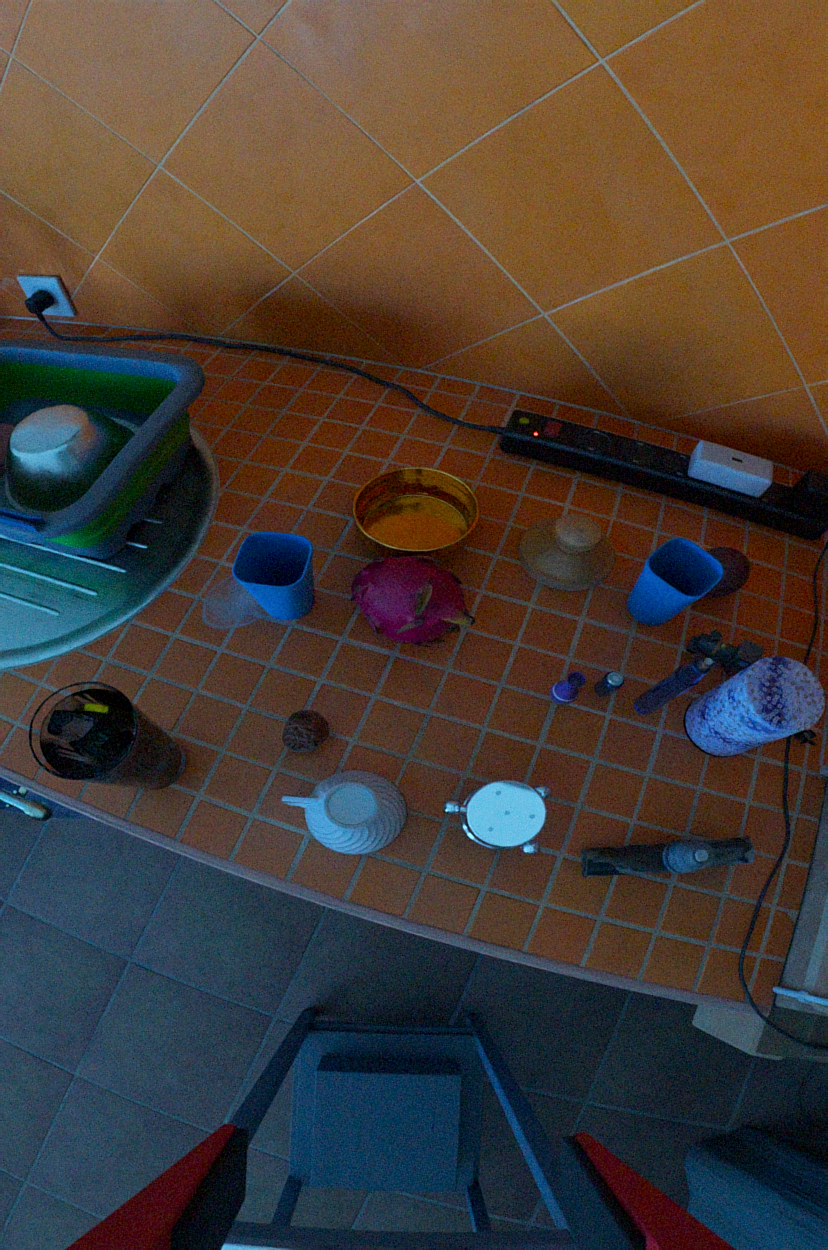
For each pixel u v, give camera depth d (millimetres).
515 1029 1202
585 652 607
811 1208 770
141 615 625
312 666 601
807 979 431
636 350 642
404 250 606
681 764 556
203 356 811
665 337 611
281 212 592
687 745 564
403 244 598
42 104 492
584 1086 1137
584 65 362
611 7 312
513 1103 694
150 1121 1093
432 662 603
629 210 481
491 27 351
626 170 443
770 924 487
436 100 426
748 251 477
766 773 550
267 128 490
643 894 504
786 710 454
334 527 672
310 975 1260
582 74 370
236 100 463
